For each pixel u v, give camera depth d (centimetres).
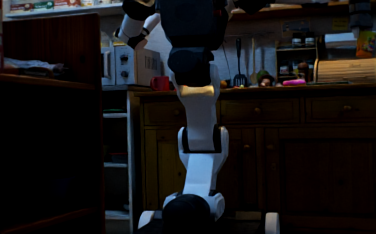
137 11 225.9
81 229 133.9
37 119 138.2
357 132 238.2
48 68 123.0
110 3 314.1
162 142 269.0
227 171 257.5
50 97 137.0
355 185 238.6
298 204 246.6
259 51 298.8
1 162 135.8
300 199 246.3
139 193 279.7
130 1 223.7
